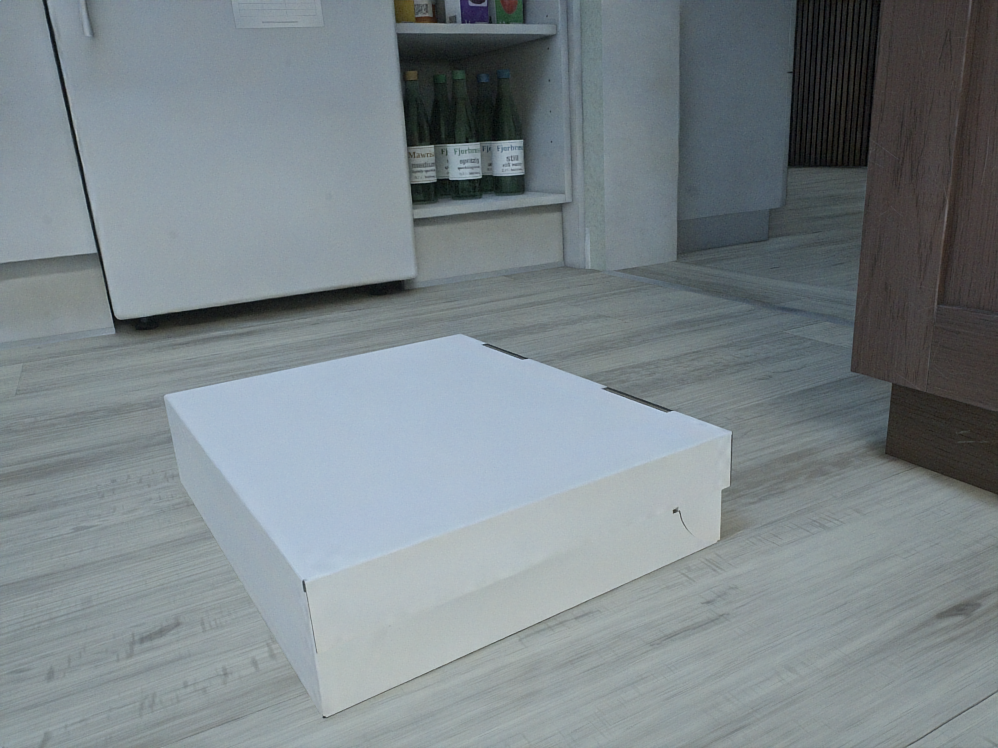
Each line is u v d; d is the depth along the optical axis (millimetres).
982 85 530
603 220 1680
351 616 416
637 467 512
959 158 553
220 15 1258
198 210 1313
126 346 1293
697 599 516
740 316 1251
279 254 1395
